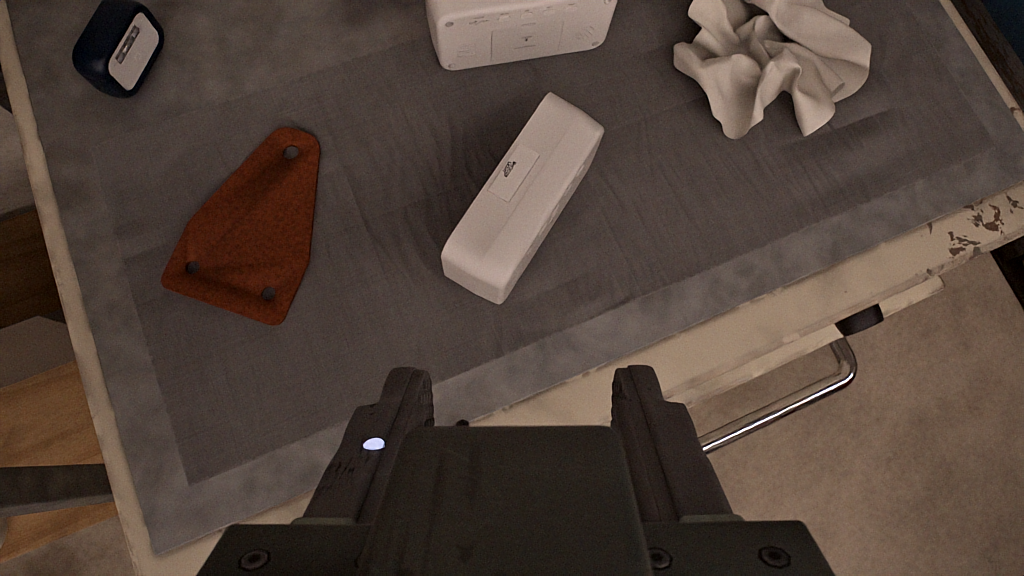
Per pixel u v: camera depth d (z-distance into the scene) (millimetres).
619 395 178
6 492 532
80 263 448
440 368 447
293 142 476
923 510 1353
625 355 463
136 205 460
